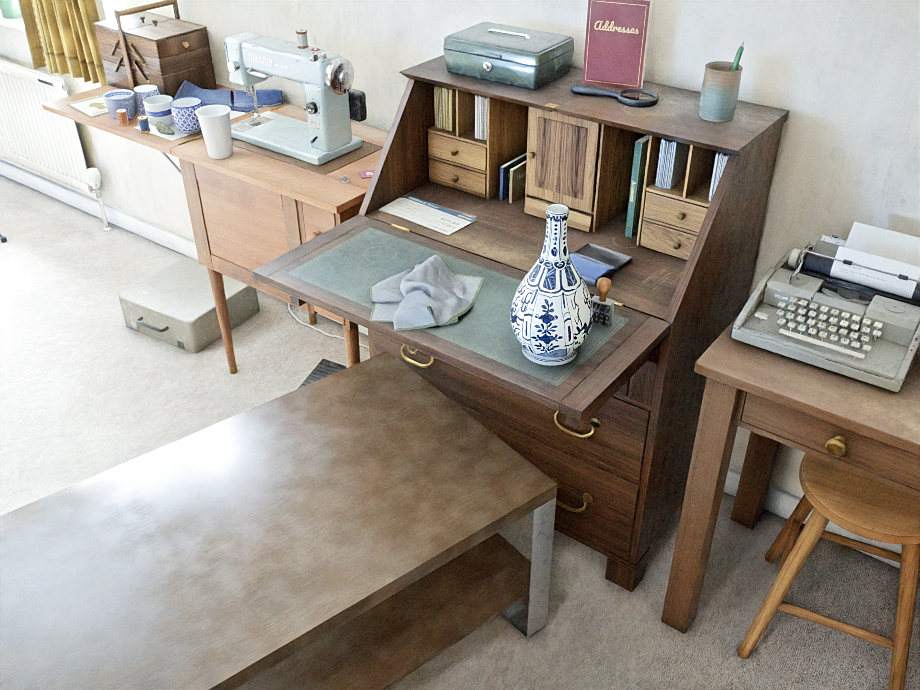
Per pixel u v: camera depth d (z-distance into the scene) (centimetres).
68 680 138.5
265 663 142.9
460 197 212.8
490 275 181.2
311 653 175.4
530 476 176.7
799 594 207.2
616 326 165.0
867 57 166.8
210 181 236.1
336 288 177.5
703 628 199.4
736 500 223.1
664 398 177.8
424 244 192.7
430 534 163.8
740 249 185.8
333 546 161.5
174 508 169.8
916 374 156.1
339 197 212.0
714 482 172.3
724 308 191.1
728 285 187.6
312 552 160.3
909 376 155.6
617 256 187.1
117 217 365.6
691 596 191.0
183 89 267.8
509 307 170.9
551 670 190.5
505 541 199.8
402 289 171.6
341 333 300.9
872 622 200.5
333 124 226.5
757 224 189.8
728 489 233.9
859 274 166.2
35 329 304.0
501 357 157.1
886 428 143.8
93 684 137.9
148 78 268.2
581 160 188.9
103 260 344.9
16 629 146.6
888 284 163.7
